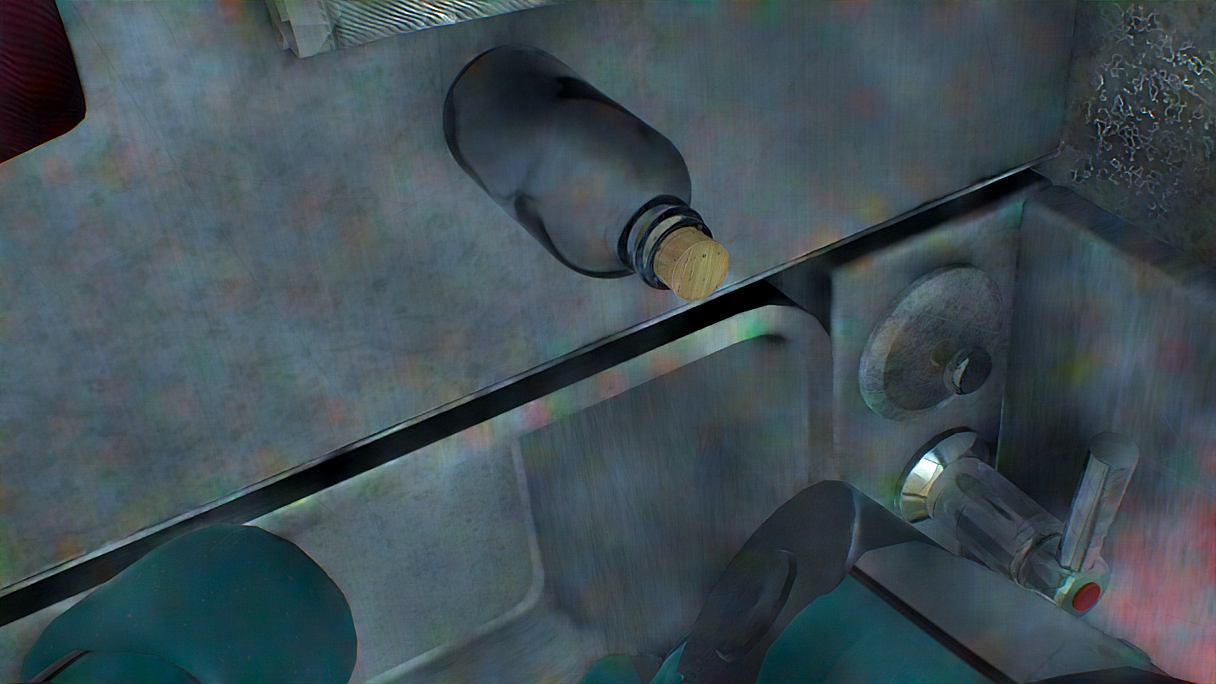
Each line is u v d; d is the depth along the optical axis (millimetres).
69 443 364
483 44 366
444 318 405
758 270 461
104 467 373
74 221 334
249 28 332
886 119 456
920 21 441
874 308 501
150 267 350
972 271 511
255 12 331
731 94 417
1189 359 465
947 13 446
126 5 315
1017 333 542
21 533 370
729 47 408
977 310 520
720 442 593
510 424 440
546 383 447
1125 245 479
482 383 425
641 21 388
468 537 884
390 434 434
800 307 491
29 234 330
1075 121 502
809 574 98
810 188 454
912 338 509
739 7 402
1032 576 518
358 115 358
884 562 90
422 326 403
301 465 408
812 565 98
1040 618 75
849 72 437
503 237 401
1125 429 507
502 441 442
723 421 582
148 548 403
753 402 550
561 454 797
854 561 94
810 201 457
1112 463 466
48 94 302
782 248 462
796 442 530
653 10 388
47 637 134
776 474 557
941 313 510
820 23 421
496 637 931
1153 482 504
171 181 342
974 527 540
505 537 902
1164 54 454
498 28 366
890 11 433
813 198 457
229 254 360
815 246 469
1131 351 489
